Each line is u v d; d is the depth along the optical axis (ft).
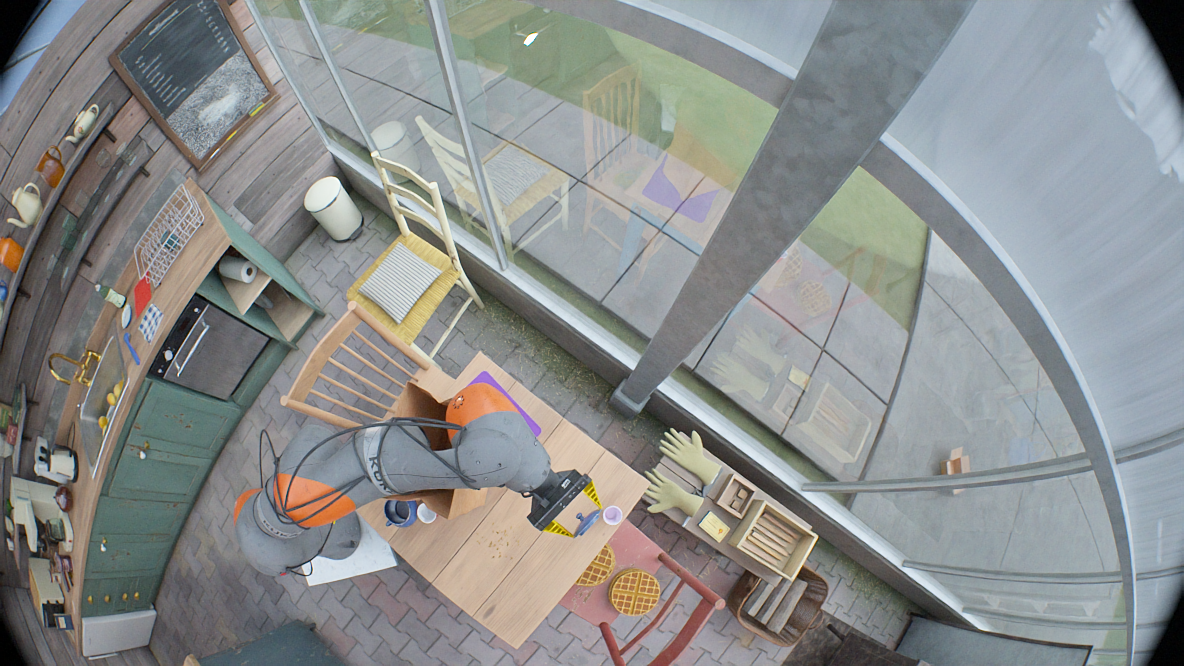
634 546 4.202
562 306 5.362
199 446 4.720
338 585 5.026
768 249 1.636
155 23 1.521
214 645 4.084
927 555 5.367
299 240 6.828
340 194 6.116
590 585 3.623
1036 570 4.834
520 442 2.017
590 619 3.905
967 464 5.644
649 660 4.932
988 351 6.898
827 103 0.919
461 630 4.982
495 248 4.939
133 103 2.027
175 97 2.651
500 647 4.927
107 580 2.447
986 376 6.652
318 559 3.412
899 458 6.023
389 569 5.216
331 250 6.941
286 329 6.032
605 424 6.120
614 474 3.538
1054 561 4.798
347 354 6.284
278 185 5.568
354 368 6.214
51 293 1.770
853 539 4.566
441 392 4.673
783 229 1.481
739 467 5.408
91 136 1.408
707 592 2.871
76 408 2.663
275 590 4.820
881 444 6.109
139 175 2.787
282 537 2.115
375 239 7.019
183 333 3.712
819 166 1.128
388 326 4.920
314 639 4.342
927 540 5.471
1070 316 7.752
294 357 6.215
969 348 6.862
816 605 4.739
